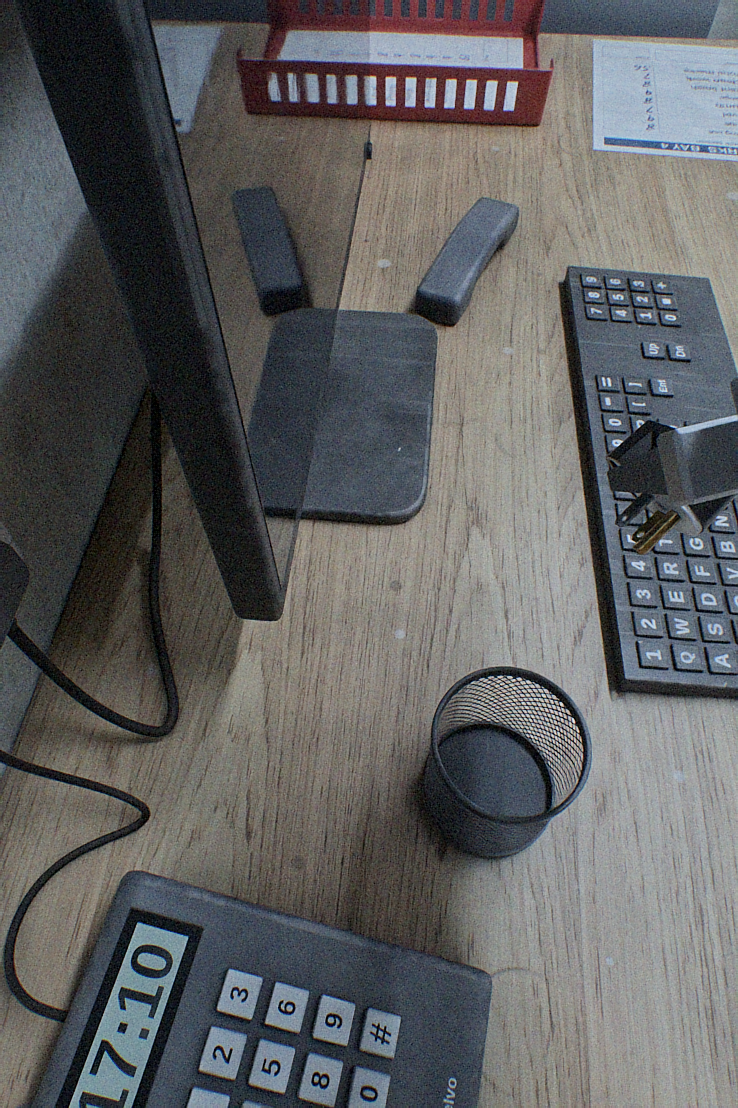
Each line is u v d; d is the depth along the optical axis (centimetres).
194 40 19.3
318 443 58.2
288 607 51.5
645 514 53.7
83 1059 31.9
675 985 38.7
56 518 49.9
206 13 20.0
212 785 44.7
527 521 55.5
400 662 49.1
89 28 15.7
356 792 44.4
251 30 24.6
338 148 46.9
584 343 63.7
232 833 43.1
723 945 39.7
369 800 44.1
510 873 41.8
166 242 20.1
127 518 55.9
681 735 46.2
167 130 18.0
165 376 24.5
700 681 46.5
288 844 42.8
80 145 17.9
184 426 26.6
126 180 18.6
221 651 49.6
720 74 94.4
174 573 53.1
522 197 79.4
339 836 43.0
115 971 33.8
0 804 44.1
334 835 43.0
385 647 49.7
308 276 39.4
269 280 30.2
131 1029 32.8
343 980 35.7
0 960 39.6
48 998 38.6
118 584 52.6
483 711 47.2
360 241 75.2
